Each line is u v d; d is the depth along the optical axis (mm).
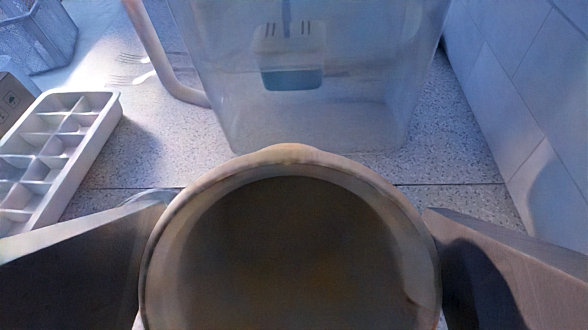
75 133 388
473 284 69
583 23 218
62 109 458
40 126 428
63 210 348
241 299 126
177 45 555
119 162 391
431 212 92
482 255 66
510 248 57
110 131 419
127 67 526
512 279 57
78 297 60
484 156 343
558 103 244
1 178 377
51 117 423
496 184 322
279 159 75
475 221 78
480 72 364
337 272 144
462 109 391
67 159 366
